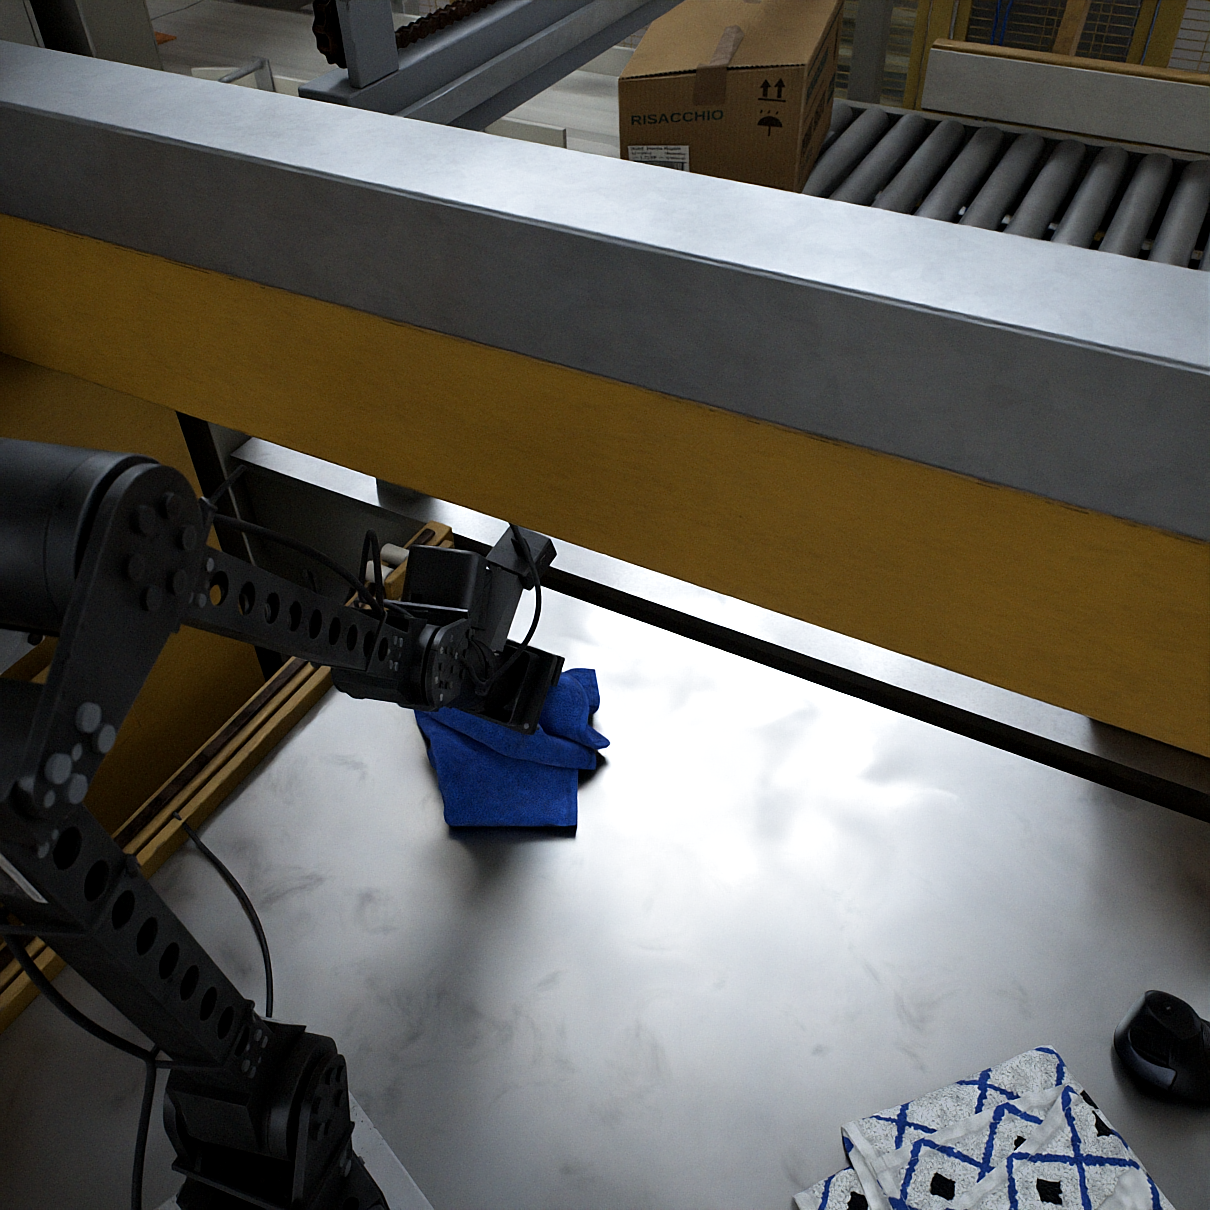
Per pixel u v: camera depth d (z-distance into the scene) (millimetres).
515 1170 778
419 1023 857
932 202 1890
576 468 603
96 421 911
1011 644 535
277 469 1371
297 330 642
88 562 375
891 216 505
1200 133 1933
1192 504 443
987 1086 791
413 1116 806
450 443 639
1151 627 493
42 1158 790
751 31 1821
